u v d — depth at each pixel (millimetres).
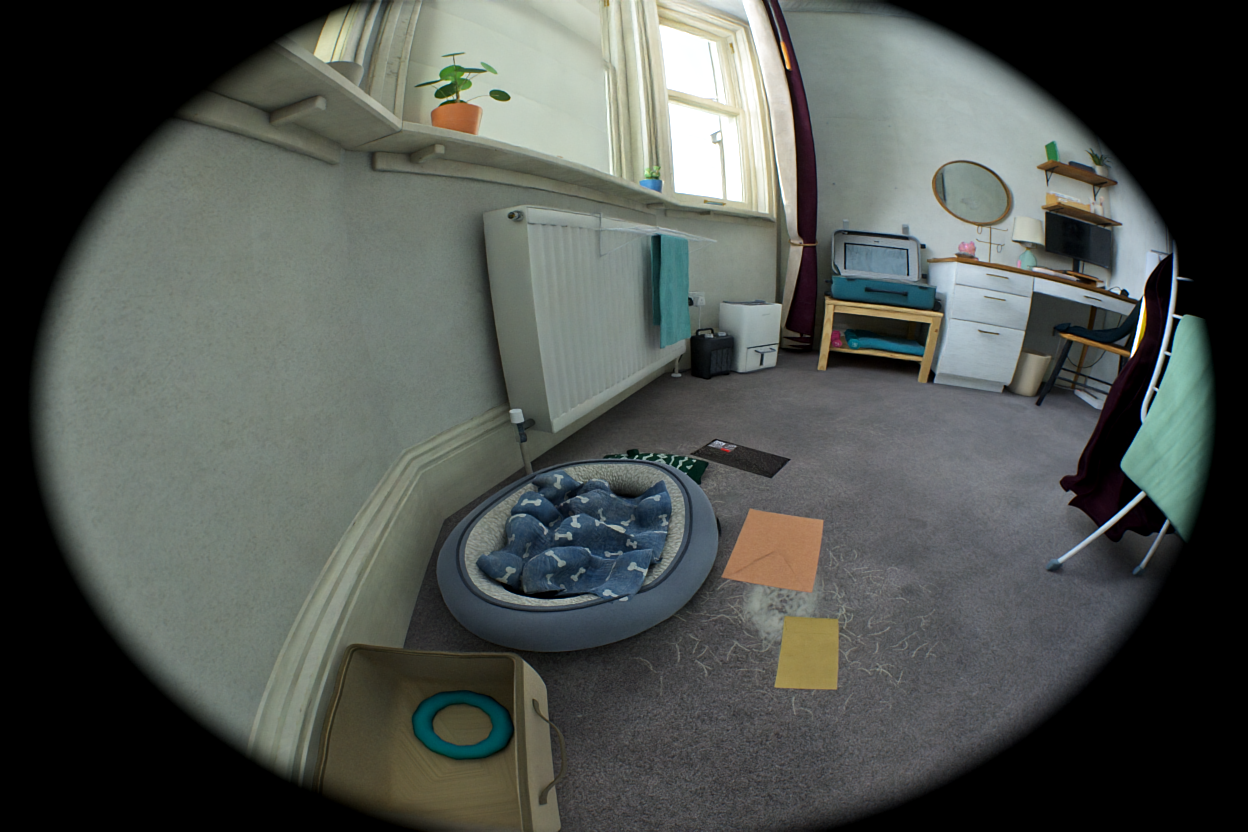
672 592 504
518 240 671
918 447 990
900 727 249
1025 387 1341
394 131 371
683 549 594
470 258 722
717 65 1329
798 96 987
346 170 419
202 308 229
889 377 1655
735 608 531
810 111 1445
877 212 1653
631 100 1086
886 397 1399
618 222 921
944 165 1286
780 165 1298
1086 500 439
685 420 1256
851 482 854
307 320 409
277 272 335
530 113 715
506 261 705
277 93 162
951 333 1391
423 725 284
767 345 1810
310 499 386
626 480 779
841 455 984
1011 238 1339
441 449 750
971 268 1208
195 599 166
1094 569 379
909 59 913
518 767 183
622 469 788
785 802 173
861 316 2005
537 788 176
